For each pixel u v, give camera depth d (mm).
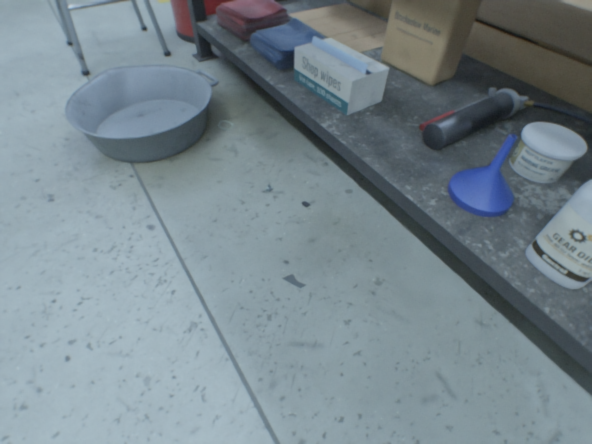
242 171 925
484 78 1005
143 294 678
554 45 948
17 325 631
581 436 528
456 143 790
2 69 1291
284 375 582
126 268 717
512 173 724
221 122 1075
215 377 578
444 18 845
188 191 871
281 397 559
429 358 605
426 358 605
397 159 747
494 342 626
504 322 652
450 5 819
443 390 570
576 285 527
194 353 604
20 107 1118
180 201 847
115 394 557
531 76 1027
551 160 662
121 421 532
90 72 1283
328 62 852
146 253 743
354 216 824
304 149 992
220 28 1221
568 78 950
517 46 1026
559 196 680
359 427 533
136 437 518
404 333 635
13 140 1000
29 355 595
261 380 576
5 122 1060
